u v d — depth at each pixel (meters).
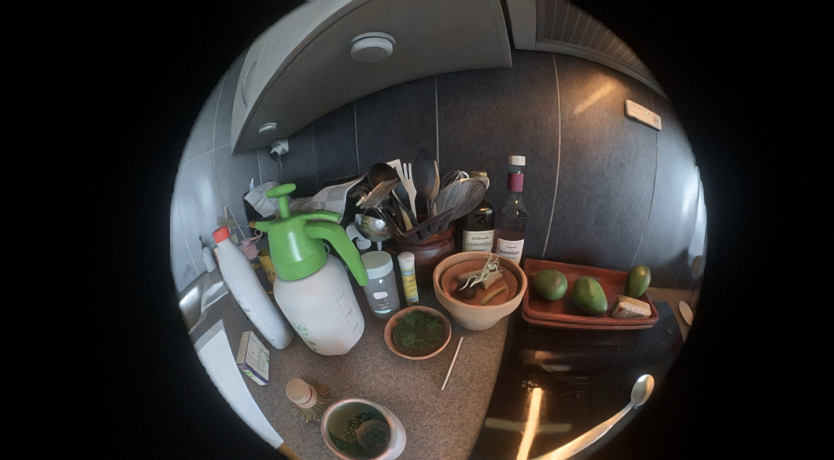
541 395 0.175
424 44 0.212
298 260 0.192
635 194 0.267
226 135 0.395
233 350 0.171
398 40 0.190
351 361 0.250
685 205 0.161
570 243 0.395
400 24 0.144
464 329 0.325
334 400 0.175
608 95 0.207
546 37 0.173
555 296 0.303
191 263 0.288
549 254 0.431
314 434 0.107
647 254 0.287
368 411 0.154
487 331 0.315
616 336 0.220
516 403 0.173
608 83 0.190
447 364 0.256
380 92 0.428
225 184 0.485
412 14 0.122
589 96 0.236
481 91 0.339
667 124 0.121
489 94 0.336
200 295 0.289
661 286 0.271
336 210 0.365
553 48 0.202
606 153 0.274
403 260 0.335
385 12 0.108
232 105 0.341
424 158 0.312
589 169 0.310
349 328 0.255
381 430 0.139
